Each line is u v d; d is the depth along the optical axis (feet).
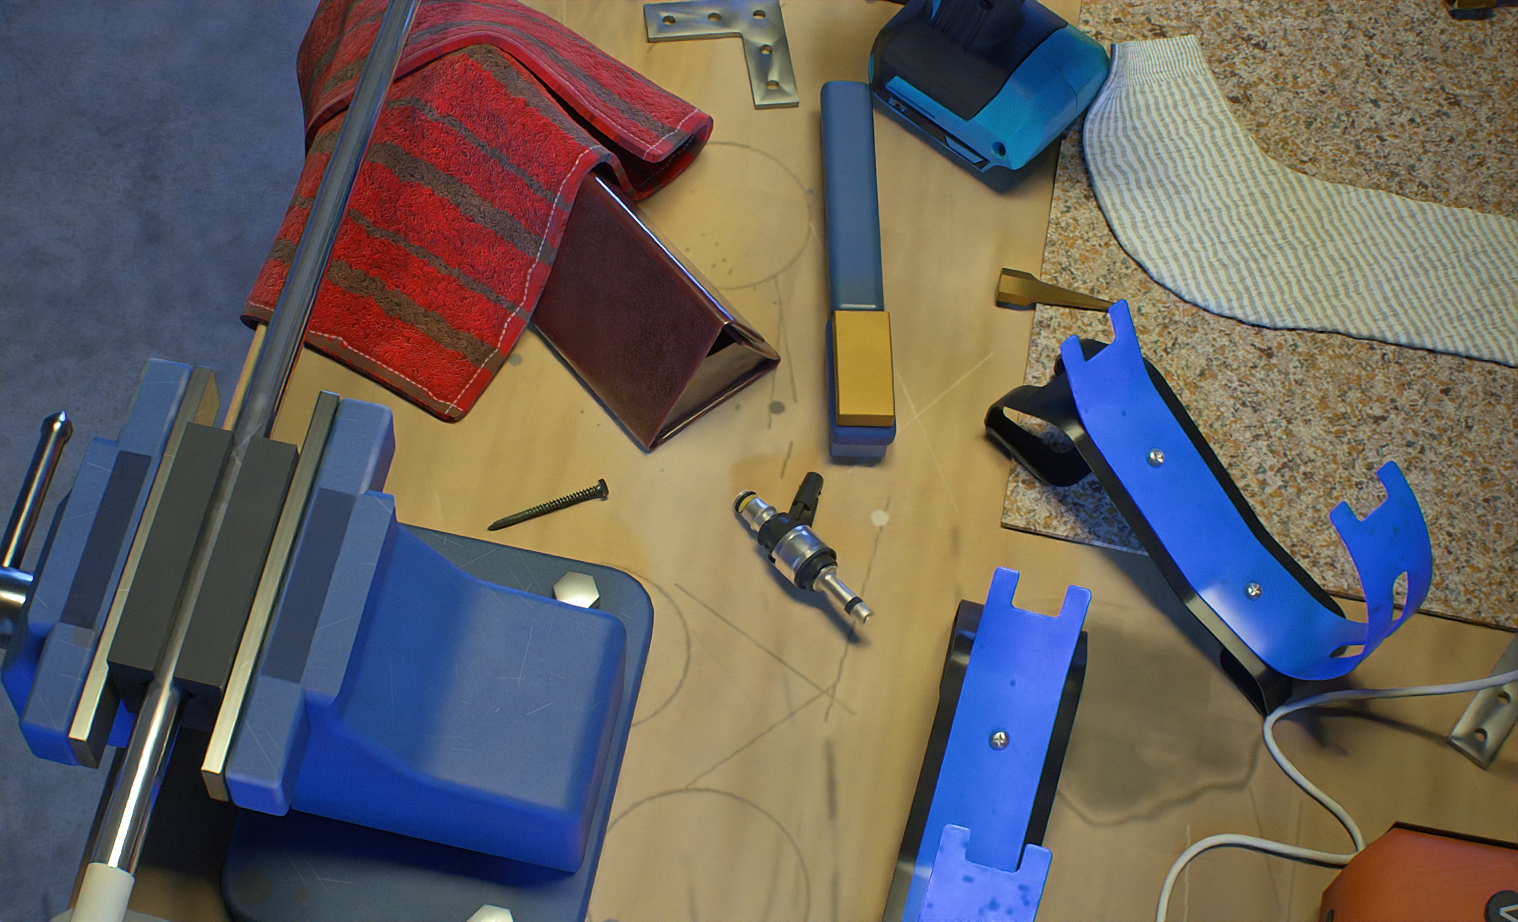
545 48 3.222
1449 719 3.031
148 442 2.624
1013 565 3.095
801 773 2.935
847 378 3.085
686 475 3.124
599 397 3.156
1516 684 3.046
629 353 3.097
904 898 2.804
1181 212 3.355
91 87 6.992
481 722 2.676
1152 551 3.012
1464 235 3.378
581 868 2.806
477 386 3.144
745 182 3.356
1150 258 3.311
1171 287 3.297
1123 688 3.019
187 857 2.819
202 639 2.490
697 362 3.030
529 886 2.790
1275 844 2.913
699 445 3.147
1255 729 3.006
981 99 3.292
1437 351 3.293
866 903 2.859
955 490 3.142
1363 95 3.508
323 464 2.629
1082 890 2.885
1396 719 3.026
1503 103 3.527
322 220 2.782
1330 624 2.998
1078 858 2.905
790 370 3.212
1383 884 2.692
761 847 2.884
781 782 2.927
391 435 2.692
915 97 3.345
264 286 3.206
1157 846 2.920
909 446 3.169
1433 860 2.694
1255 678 2.976
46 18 7.110
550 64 3.191
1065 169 3.393
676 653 3.000
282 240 3.239
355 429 2.652
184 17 7.143
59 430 2.898
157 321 6.613
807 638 3.024
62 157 6.861
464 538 3.006
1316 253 3.340
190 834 2.834
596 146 3.098
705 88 3.432
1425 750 3.007
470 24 3.225
